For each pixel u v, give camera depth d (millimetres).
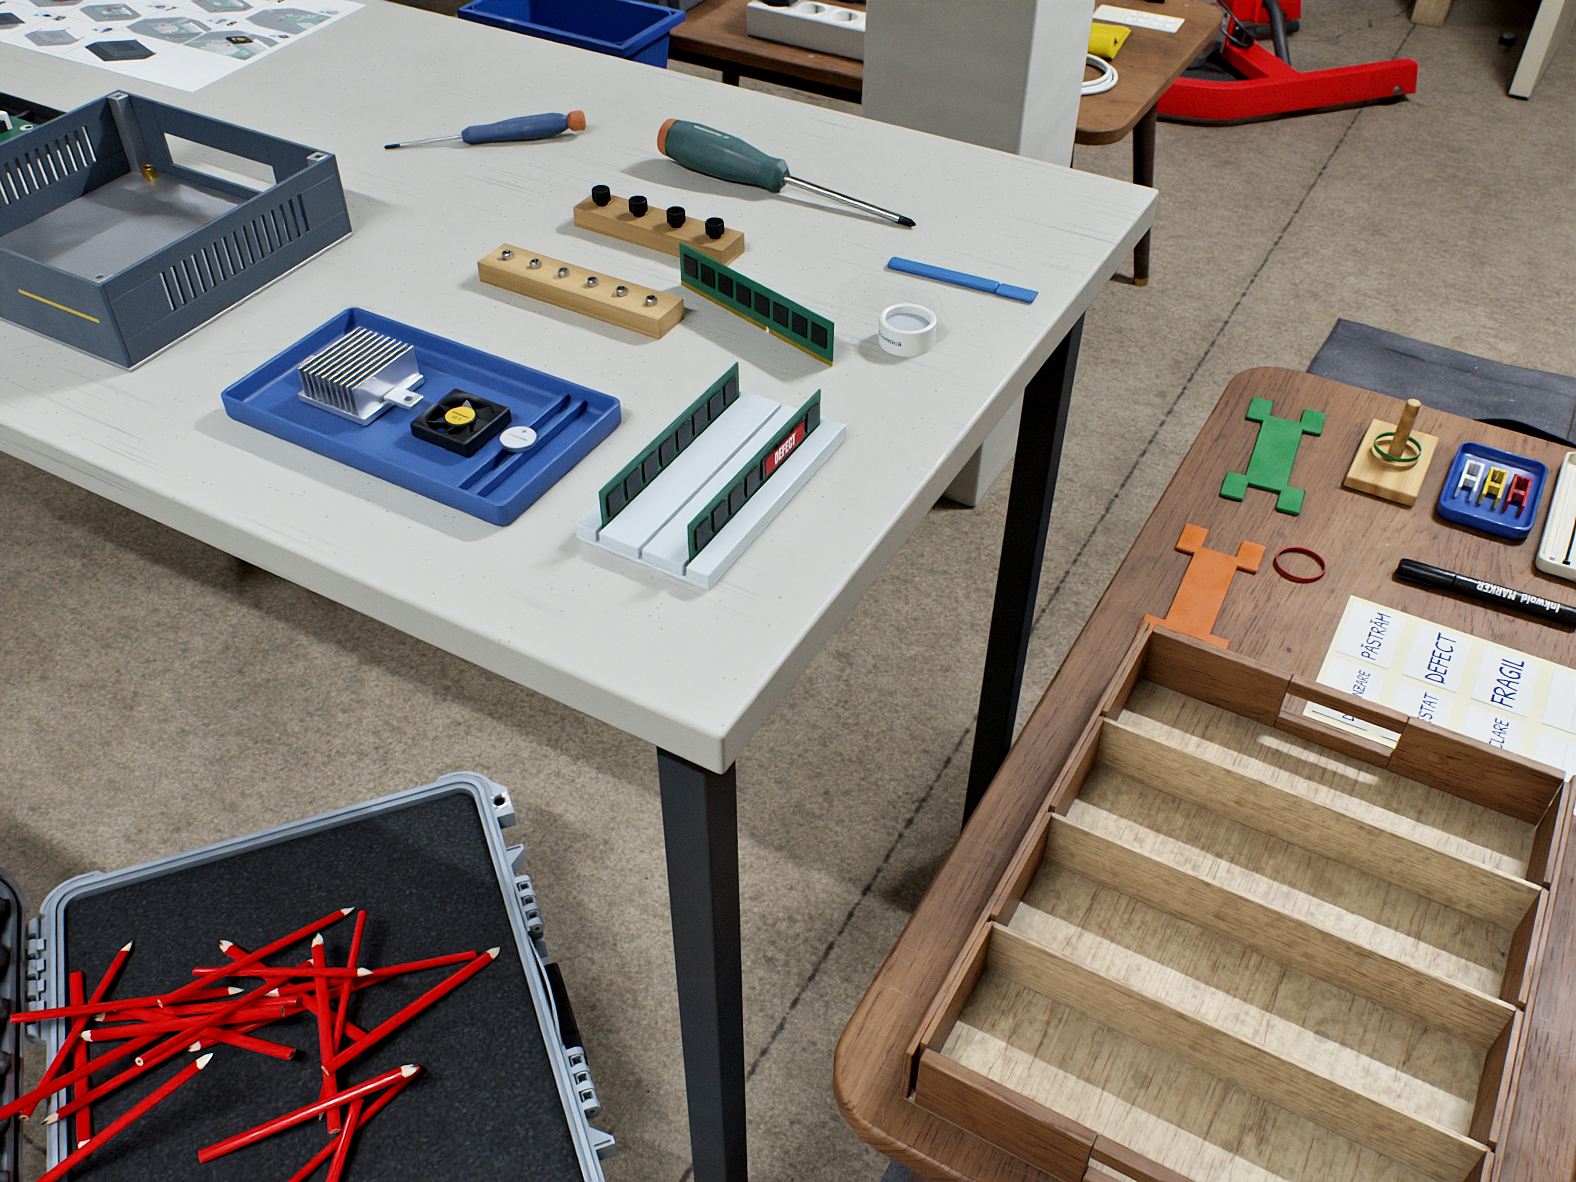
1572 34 3167
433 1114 1124
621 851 1502
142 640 1731
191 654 1714
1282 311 2303
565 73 1148
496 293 898
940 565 1841
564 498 747
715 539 706
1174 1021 813
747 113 1095
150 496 758
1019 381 853
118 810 1539
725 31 1990
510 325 870
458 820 1339
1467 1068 830
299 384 817
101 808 1541
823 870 1486
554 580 699
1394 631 1106
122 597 1788
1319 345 2229
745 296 862
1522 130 2804
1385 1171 785
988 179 1016
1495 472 1235
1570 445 1806
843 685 1682
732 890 803
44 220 958
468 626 676
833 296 897
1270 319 2284
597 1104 1126
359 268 919
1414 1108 812
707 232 918
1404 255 2438
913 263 918
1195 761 948
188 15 1233
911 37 1555
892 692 1674
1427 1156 772
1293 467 1261
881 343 852
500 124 1046
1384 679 1067
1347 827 915
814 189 982
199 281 901
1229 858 940
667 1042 1339
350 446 752
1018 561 1207
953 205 987
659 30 1861
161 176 1006
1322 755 1007
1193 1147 794
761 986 1384
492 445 775
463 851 1312
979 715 1351
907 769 1587
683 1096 1299
